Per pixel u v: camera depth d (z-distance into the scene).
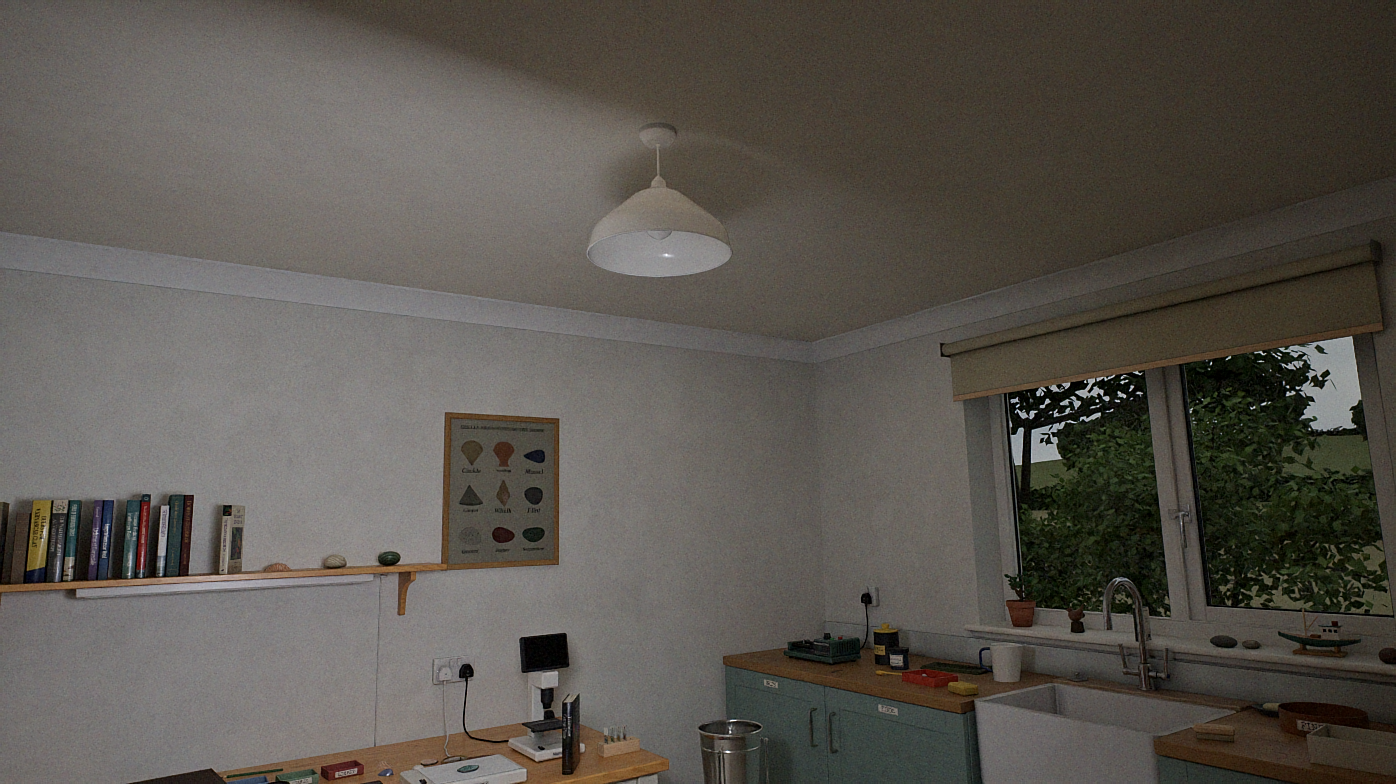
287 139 1.878
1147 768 2.177
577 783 2.391
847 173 2.139
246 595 2.683
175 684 2.543
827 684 3.107
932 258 2.855
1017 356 3.235
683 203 1.742
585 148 1.961
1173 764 2.094
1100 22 1.512
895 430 3.758
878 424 3.846
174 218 2.325
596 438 3.478
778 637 3.868
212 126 1.810
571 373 3.455
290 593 2.755
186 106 1.724
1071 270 3.004
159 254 2.604
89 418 2.516
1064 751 2.368
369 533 2.920
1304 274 2.435
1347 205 2.363
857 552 3.901
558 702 3.223
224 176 2.063
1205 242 2.669
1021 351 3.222
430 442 3.085
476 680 3.058
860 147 1.992
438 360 3.146
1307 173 2.215
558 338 3.444
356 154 1.961
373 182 2.120
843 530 3.986
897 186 2.231
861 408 3.942
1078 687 2.794
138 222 2.347
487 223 2.423
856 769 2.979
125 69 1.582
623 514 3.499
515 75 1.638
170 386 2.645
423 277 2.921
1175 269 2.776
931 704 2.709
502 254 2.699
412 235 2.506
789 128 1.887
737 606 3.762
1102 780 2.274
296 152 1.943
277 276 2.811
